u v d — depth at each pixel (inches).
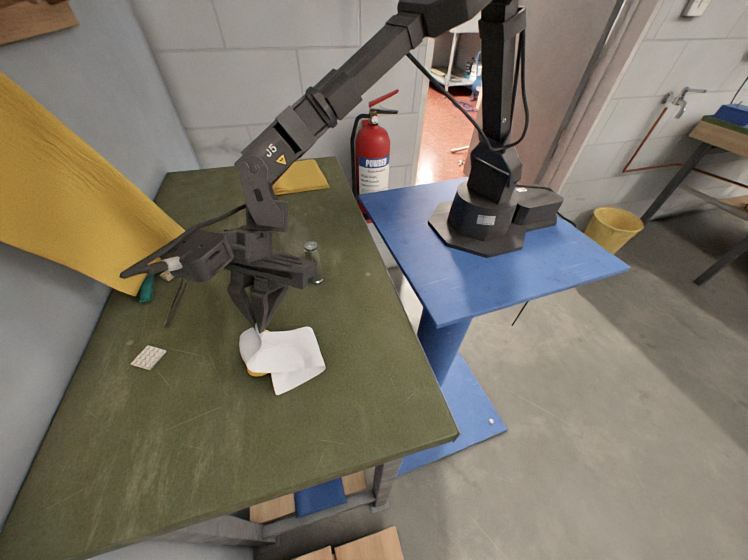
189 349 16.98
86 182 14.14
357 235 24.86
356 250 23.47
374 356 16.87
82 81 21.37
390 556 30.68
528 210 23.97
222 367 16.23
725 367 55.83
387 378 15.95
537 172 73.09
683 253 79.68
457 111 164.49
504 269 21.71
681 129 67.06
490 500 40.81
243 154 11.86
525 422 48.17
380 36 12.31
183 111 39.77
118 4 28.96
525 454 44.89
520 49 14.96
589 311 64.87
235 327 18.10
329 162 34.71
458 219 23.61
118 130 24.78
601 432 47.30
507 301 19.52
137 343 17.19
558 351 57.64
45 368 14.48
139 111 29.07
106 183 14.51
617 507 40.51
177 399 14.96
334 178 31.93
